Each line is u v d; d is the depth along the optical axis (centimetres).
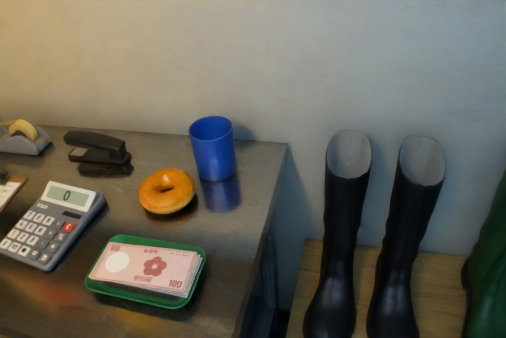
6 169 82.3
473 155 72.9
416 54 63.5
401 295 76.1
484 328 71.0
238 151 80.5
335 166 78.1
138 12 70.4
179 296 55.0
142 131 89.4
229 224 65.6
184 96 80.4
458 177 77.0
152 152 82.6
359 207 71.2
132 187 74.5
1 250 62.6
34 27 77.5
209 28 69.4
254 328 108.6
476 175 75.6
